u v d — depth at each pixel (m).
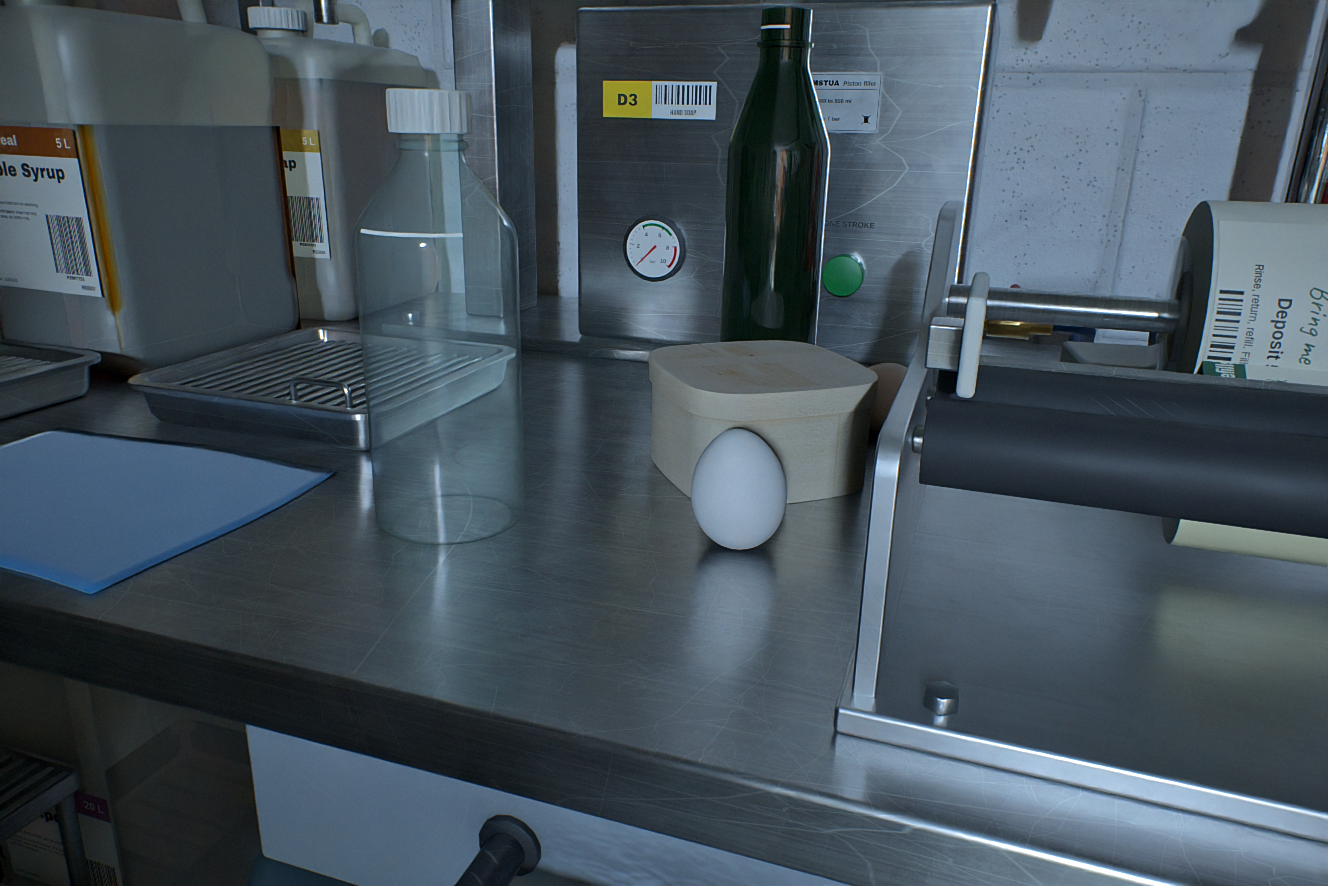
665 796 0.294
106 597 0.378
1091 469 0.290
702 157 0.714
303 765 0.389
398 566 0.409
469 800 0.364
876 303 0.703
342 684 0.326
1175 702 0.308
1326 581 0.393
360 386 0.599
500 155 0.815
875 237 0.689
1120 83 0.801
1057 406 0.341
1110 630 0.350
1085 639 0.344
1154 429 0.290
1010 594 0.375
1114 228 0.835
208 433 0.571
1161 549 0.419
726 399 0.459
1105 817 0.270
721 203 0.719
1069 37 0.801
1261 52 0.761
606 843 0.347
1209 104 0.783
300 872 0.903
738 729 0.304
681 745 0.296
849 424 0.485
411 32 0.994
